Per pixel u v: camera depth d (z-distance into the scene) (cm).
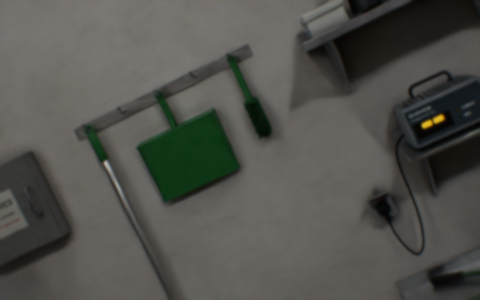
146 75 213.0
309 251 216.1
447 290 199.2
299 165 212.2
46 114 218.6
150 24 210.4
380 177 210.0
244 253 218.6
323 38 176.0
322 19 180.1
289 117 210.2
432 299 198.1
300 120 209.9
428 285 209.0
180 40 210.1
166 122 214.7
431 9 200.6
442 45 201.8
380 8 173.3
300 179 212.8
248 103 204.5
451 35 201.1
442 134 184.8
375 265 214.5
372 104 206.8
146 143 208.5
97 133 217.7
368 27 203.4
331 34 175.7
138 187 219.0
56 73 216.1
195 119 206.1
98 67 214.3
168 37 210.4
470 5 199.2
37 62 216.2
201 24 208.7
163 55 211.5
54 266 226.5
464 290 194.0
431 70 203.3
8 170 213.5
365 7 179.5
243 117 211.7
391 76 204.9
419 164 208.0
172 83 212.1
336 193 212.3
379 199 205.9
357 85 206.4
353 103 207.4
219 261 219.9
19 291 229.4
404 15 201.7
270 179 213.9
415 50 202.9
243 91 206.0
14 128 220.5
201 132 206.7
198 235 219.4
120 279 224.7
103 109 216.3
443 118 184.0
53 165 221.0
